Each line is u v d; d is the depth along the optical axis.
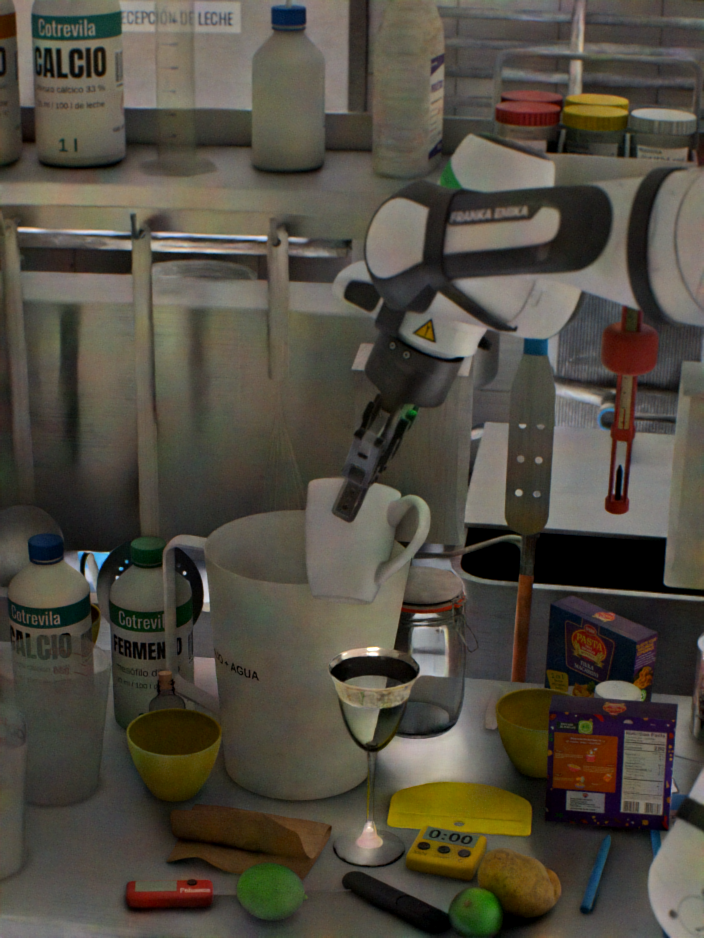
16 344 2.082
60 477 2.282
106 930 1.791
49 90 1.846
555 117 1.763
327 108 4.494
